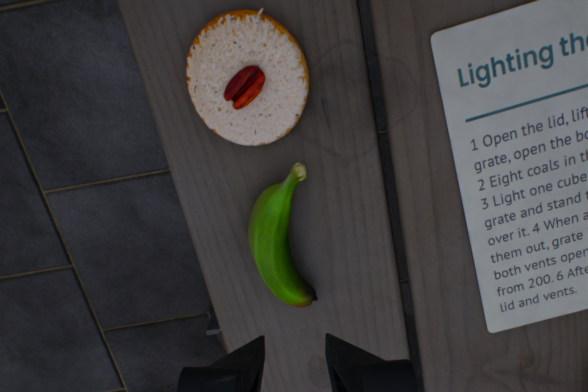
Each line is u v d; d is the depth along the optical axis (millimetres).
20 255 1259
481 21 375
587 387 510
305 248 444
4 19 1054
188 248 1262
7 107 1128
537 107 400
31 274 1283
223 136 395
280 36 368
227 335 476
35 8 1048
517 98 397
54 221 1233
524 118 403
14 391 1416
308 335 478
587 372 503
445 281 460
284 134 397
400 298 468
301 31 377
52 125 1139
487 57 385
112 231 1240
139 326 1348
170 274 1289
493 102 398
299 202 428
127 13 369
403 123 404
